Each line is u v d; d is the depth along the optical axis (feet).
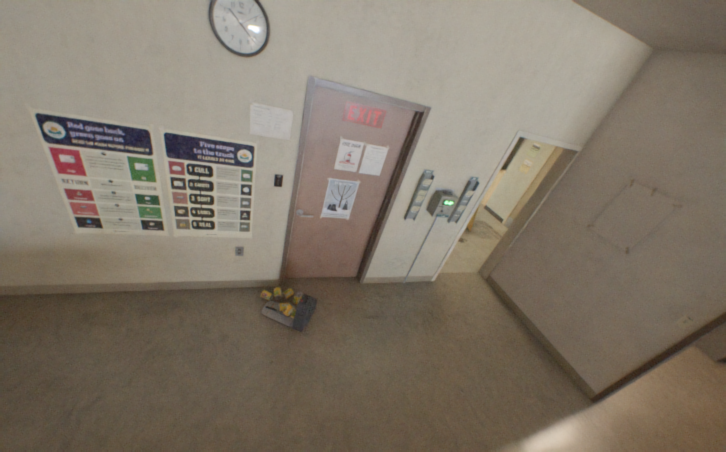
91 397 5.821
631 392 9.877
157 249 7.491
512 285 12.050
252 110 6.089
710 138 7.031
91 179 6.015
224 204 7.242
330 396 7.090
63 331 6.710
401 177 8.283
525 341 10.596
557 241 10.387
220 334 7.674
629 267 8.394
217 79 5.573
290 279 10.050
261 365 7.275
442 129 7.729
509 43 6.798
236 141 6.384
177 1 4.747
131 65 5.079
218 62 5.412
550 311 10.498
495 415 7.832
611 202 8.892
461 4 5.990
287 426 6.311
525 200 18.226
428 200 9.213
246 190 7.179
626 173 8.573
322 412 6.737
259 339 7.853
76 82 5.008
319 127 7.064
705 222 7.039
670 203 7.642
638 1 5.614
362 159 7.966
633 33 7.398
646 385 10.357
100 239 6.882
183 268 8.101
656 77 8.038
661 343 7.671
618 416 8.892
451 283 12.398
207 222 7.419
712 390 11.091
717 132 6.929
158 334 7.237
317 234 9.184
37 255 6.683
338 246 9.787
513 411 8.078
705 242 7.022
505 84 7.438
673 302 7.495
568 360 9.835
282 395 6.815
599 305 9.056
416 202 8.941
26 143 5.334
